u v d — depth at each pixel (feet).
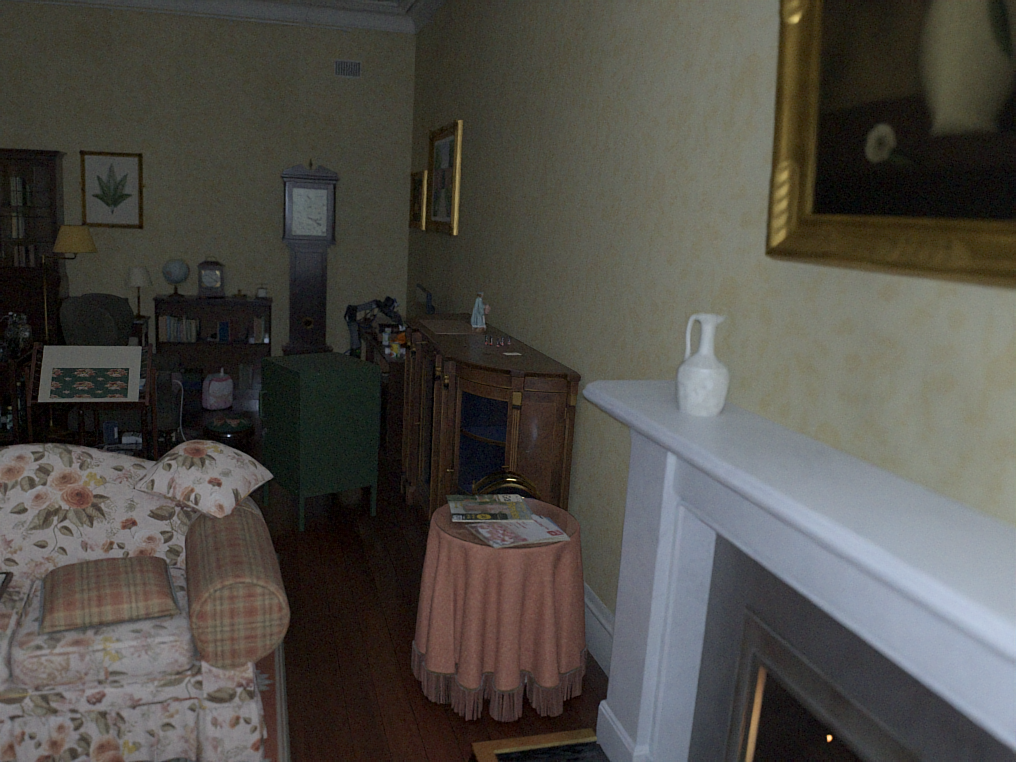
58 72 22.353
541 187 13.525
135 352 15.696
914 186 5.505
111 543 9.798
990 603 3.832
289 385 14.702
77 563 9.115
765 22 7.407
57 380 15.096
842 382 6.454
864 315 6.207
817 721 7.261
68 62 22.370
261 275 25.002
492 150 16.425
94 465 9.862
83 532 9.689
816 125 6.470
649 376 9.747
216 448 10.312
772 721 7.240
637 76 10.015
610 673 9.026
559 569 9.772
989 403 5.091
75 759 8.078
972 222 5.007
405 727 9.395
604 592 11.026
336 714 9.554
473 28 17.928
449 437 12.889
